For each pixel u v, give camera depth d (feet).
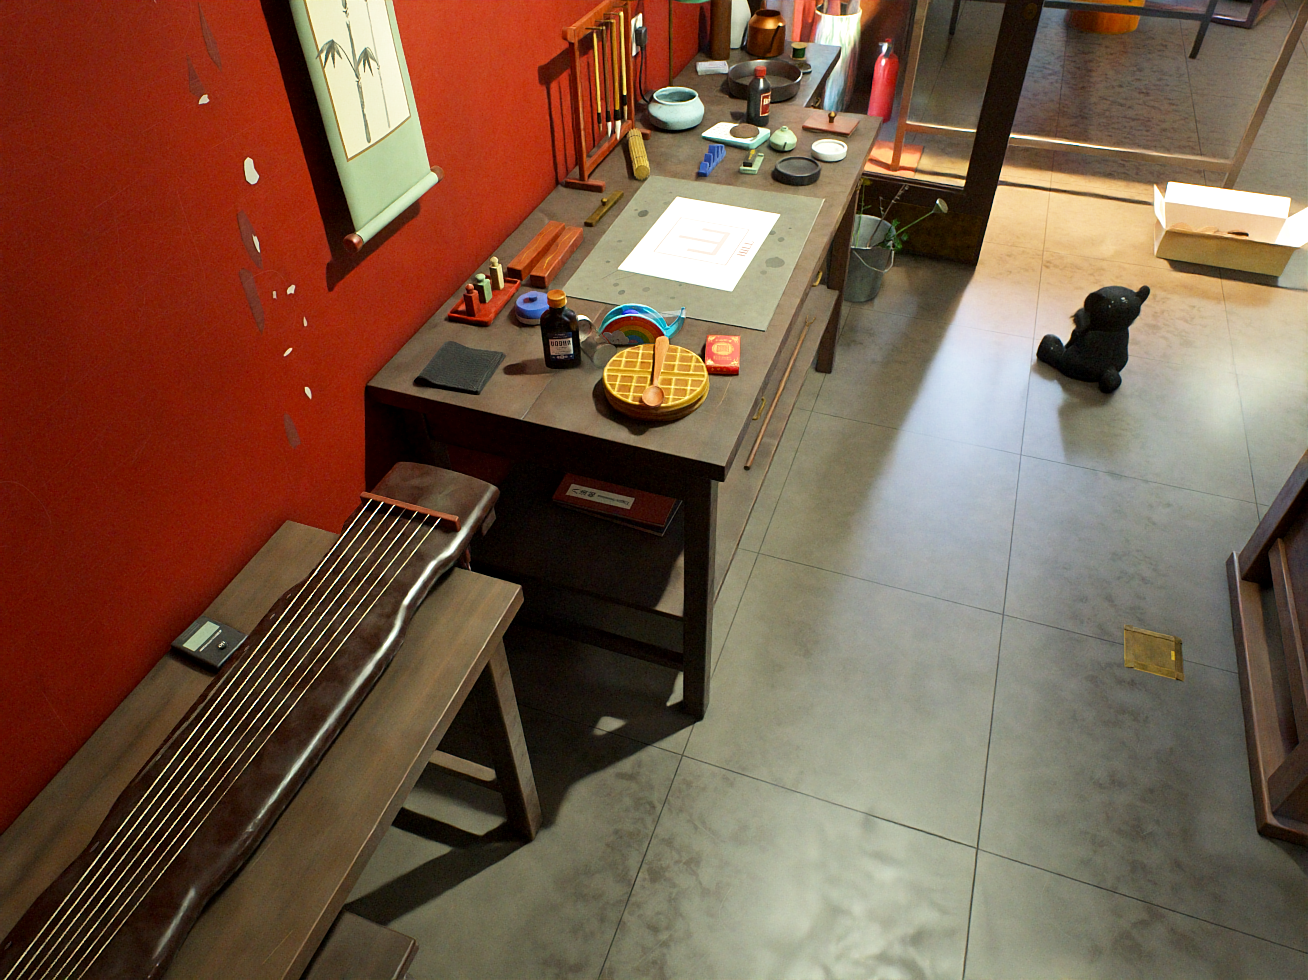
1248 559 7.045
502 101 5.855
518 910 5.506
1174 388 9.089
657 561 6.216
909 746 6.264
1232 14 17.365
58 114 3.095
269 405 4.418
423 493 4.529
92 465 3.539
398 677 4.003
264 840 3.475
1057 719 6.400
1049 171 12.633
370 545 4.282
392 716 3.861
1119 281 10.546
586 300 5.709
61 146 3.130
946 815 5.902
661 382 4.894
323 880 3.362
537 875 5.658
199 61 3.587
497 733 4.952
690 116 7.430
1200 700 6.495
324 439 4.889
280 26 3.943
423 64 4.972
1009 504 7.944
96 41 3.165
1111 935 5.354
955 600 7.182
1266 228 11.005
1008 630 6.964
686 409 4.839
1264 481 8.107
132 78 3.328
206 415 4.044
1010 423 8.734
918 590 7.261
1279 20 17.076
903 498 8.017
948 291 10.444
